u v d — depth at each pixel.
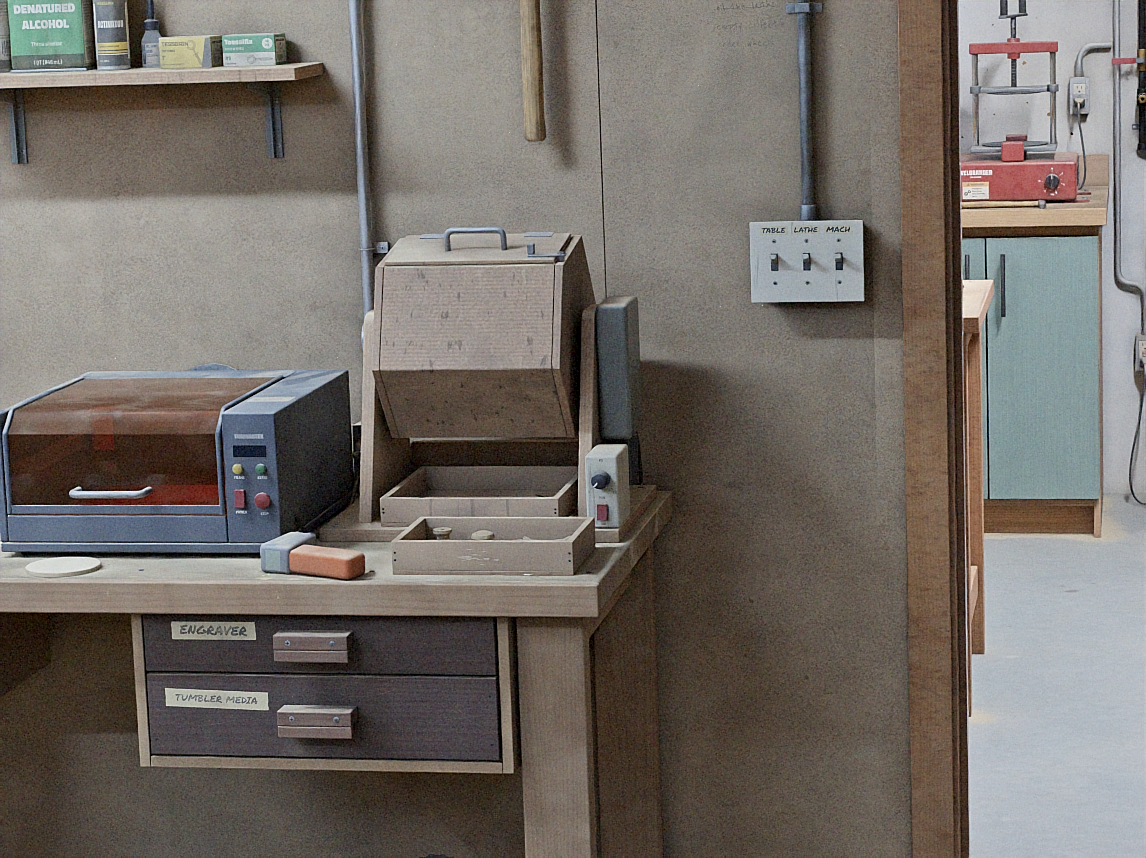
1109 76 8.313
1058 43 8.324
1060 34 8.318
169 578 3.841
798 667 4.324
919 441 4.217
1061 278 7.812
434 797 4.468
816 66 4.164
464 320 3.992
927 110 4.132
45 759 4.579
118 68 4.281
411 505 4.015
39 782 4.588
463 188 4.292
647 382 4.291
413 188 4.306
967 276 7.815
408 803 4.478
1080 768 5.815
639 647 4.312
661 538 4.329
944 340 4.185
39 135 4.401
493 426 4.067
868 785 4.335
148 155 4.374
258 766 3.874
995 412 7.909
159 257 4.399
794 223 4.165
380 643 3.807
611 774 4.355
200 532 3.946
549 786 3.821
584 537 3.838
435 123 4.283
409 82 4.279
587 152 4.248
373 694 3.821
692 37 4.190
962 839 4.364
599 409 4.055
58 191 4.411
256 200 4.355
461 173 4.289
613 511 3.952
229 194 4.361
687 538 4.321
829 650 4.310
